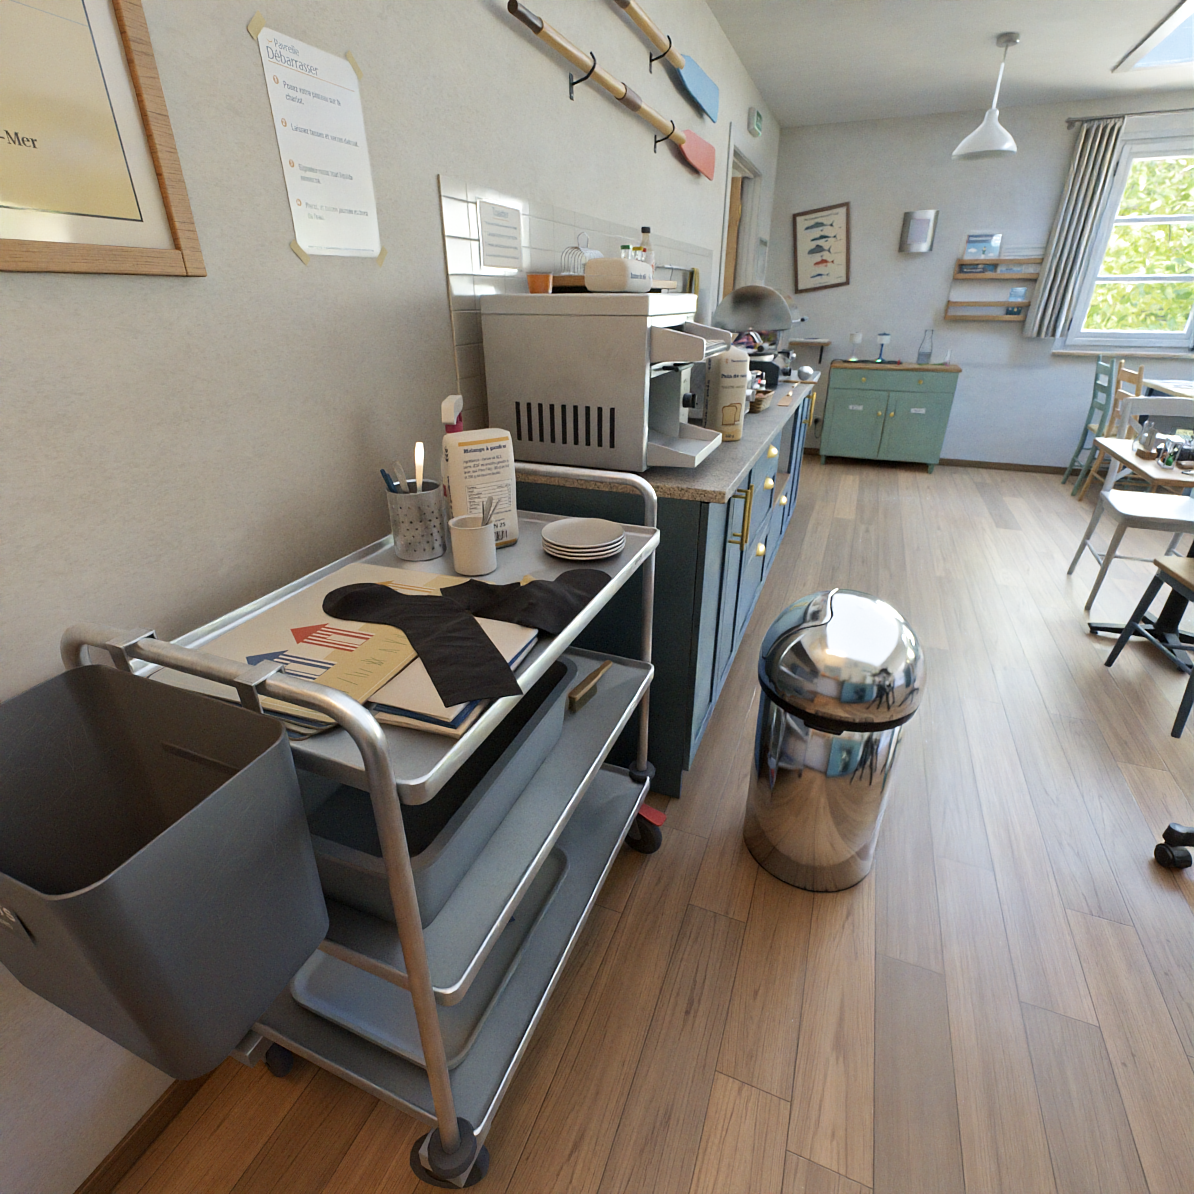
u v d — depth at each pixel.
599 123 1.985
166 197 0.826
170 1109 1.069
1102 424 4.214
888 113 4.410
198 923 0.507
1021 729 2.049
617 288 1.383
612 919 1.427
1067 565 3.297
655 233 2.618
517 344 1.422
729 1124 1.073
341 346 1.163
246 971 0.569
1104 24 2.974
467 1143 0.868
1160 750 1.953
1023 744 1.981
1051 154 4.269
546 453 1.504
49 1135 0.899
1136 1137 1.055
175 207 0.835
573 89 1.794
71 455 0.789
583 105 1.870
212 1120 1.080
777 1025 1.218
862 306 5.033
